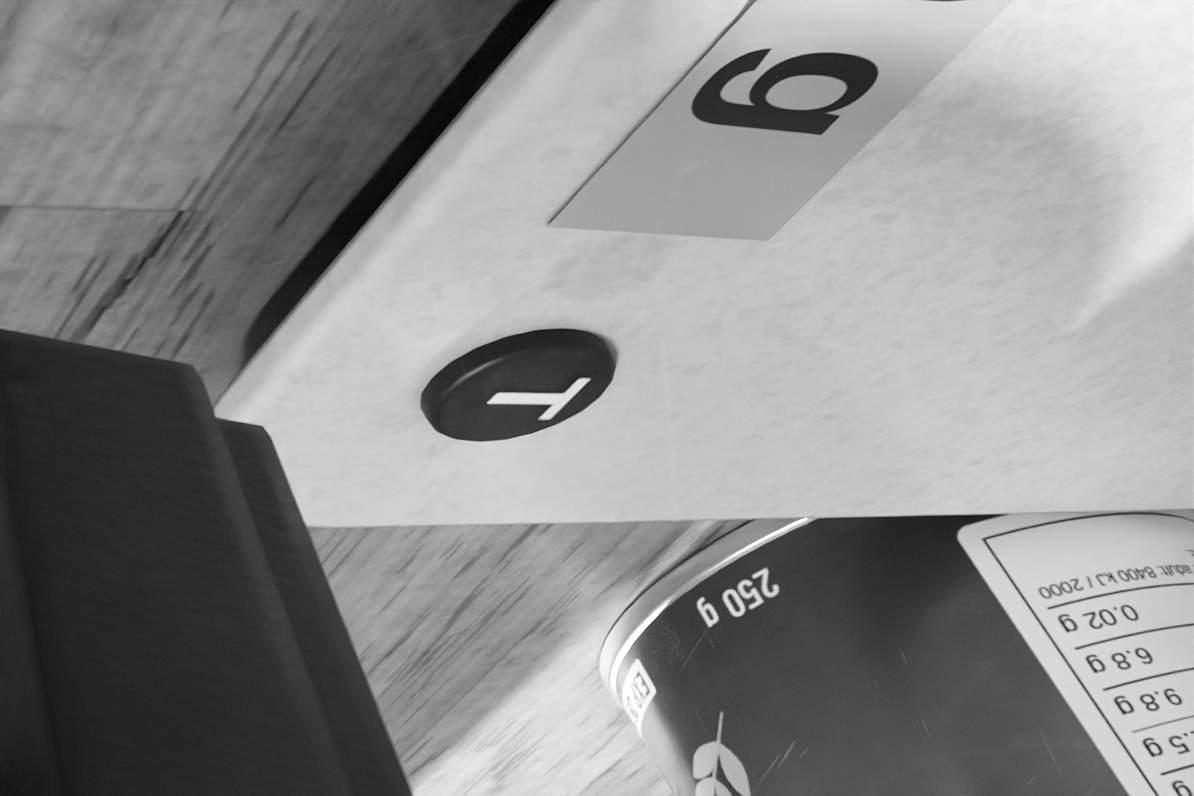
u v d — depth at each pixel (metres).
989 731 0.312
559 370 0.242
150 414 0.058
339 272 0.225
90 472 0.054
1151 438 0.312
